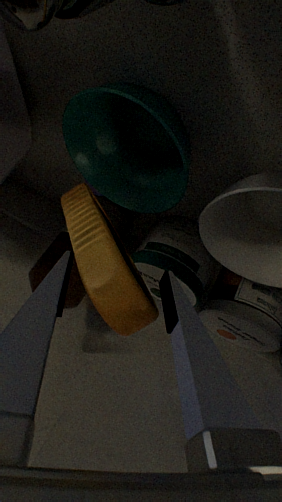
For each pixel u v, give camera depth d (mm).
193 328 106
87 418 320
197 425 79
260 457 70
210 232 228
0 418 61
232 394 87
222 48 148
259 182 162
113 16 163
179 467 305
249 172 207
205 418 77
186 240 277
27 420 63
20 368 74
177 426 324
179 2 70
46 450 302
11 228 422
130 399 333
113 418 323
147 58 175
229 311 267
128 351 358
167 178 231
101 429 316
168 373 350
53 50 205
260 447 73
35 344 82
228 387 88
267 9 124
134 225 367
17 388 70
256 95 159
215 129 192
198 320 111
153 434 318
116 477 57
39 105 267
